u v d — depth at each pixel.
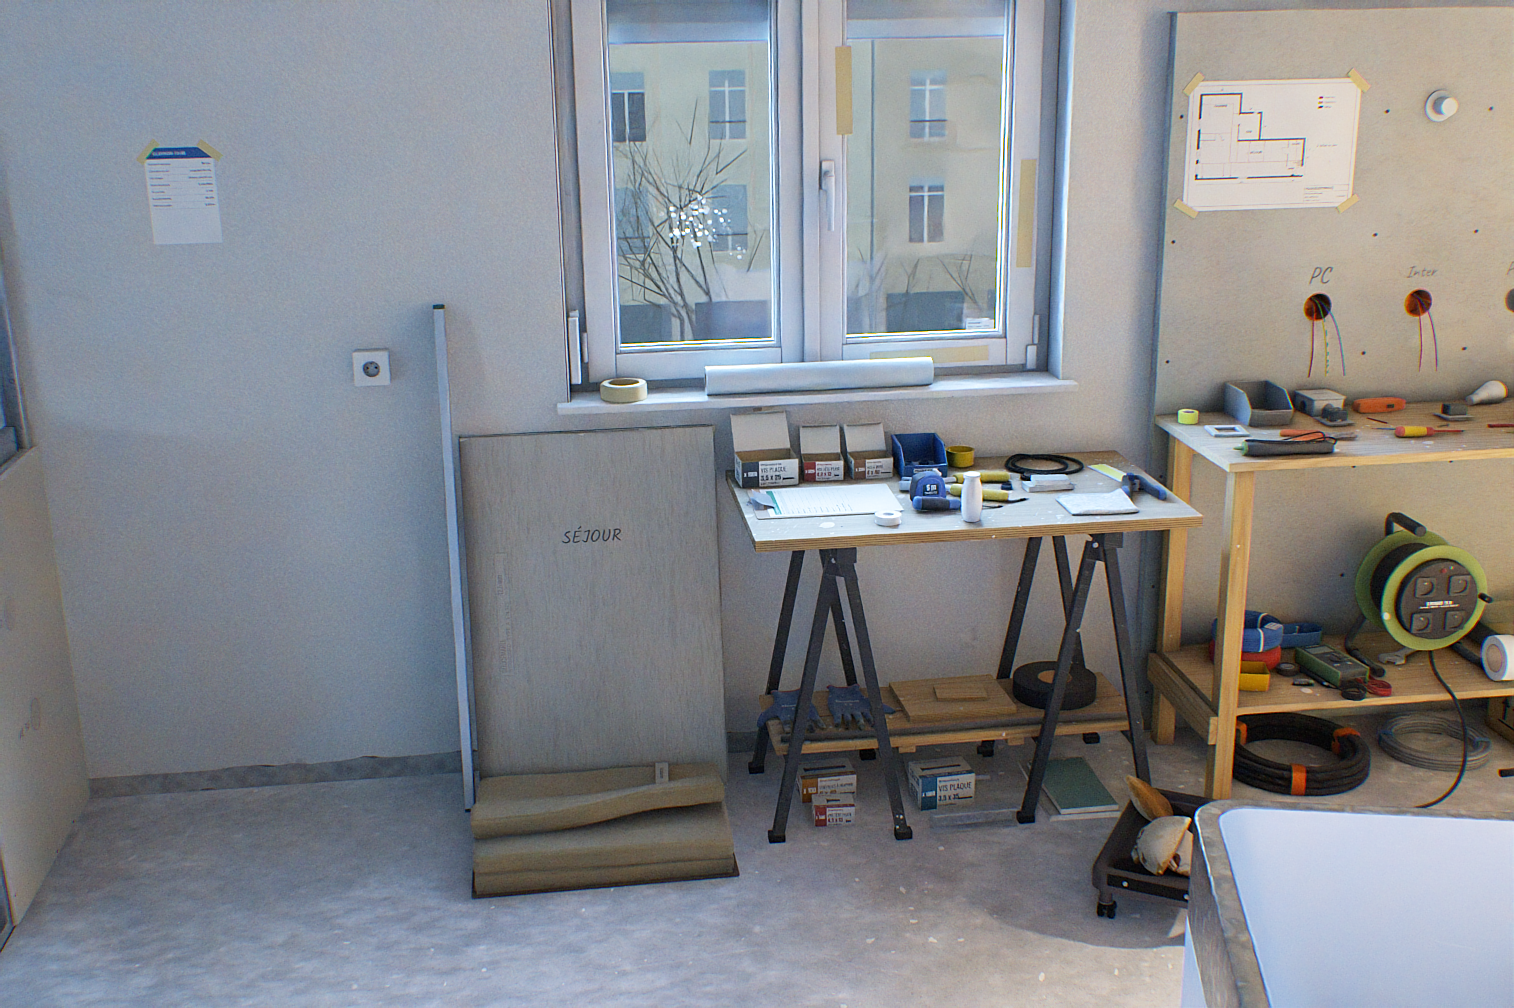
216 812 3.925
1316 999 1.412
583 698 3.941
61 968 3.291
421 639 3.995
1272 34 3.768
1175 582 4.065
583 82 3.743
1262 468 3.586
